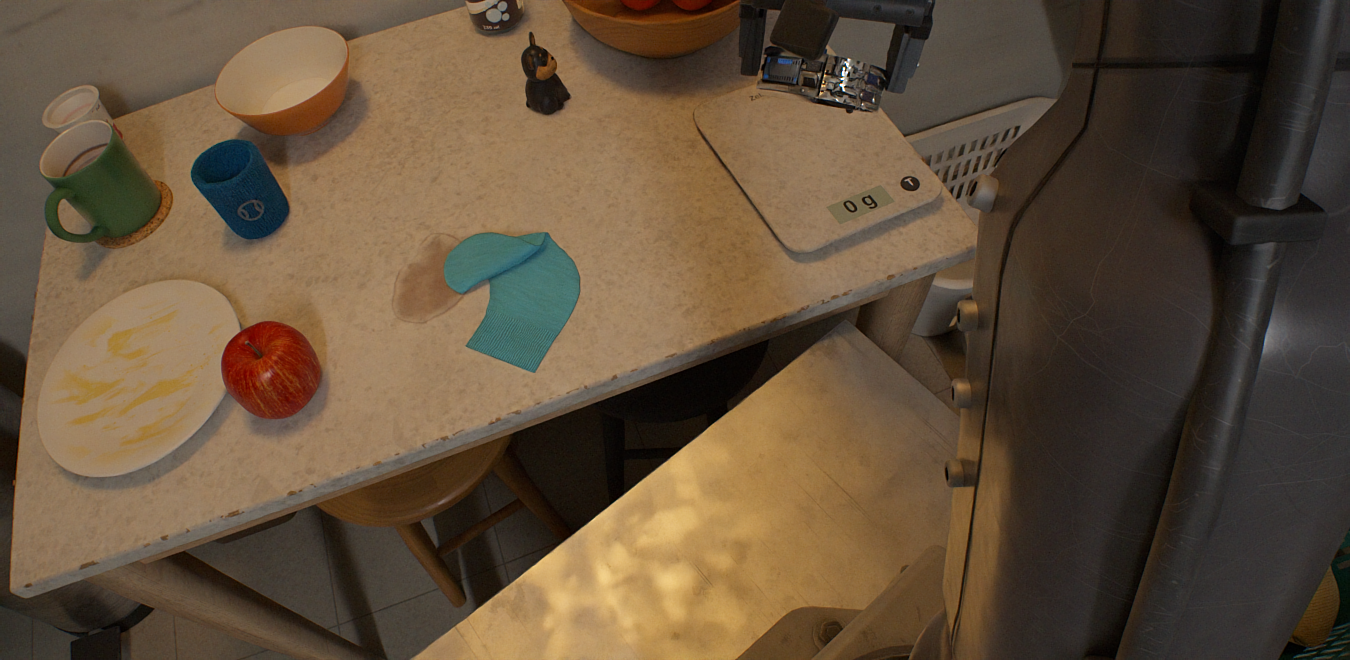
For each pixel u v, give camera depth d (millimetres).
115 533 567
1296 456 91
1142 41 91
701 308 661
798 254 688
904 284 744
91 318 666
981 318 136
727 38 868
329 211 748
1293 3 70
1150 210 92
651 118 799
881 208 690
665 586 575
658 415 939
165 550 578
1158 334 90
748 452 632
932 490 606
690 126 789
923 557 408
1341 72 78
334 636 1027
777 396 660
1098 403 100
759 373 1473
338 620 1246
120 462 583
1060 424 107
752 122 762
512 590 578
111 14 783
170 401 625
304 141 809
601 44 873
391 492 897
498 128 802
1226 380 85
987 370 134
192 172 676
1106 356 96
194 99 865
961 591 163
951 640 173
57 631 1239
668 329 650
